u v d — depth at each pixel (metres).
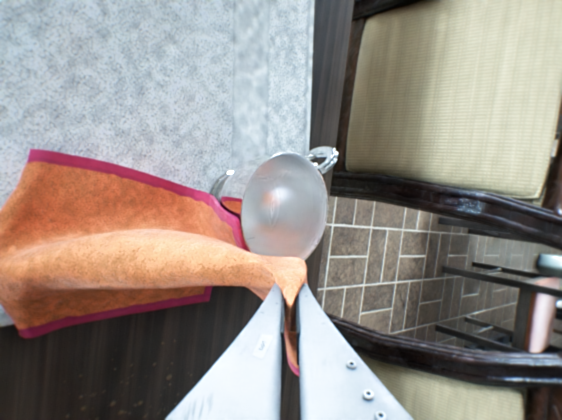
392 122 0.634
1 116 0.207
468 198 0.553
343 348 0.134
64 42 0.222
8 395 0.228
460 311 2.460
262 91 0.317
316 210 0.293
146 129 0.259
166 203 0.271
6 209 0.207
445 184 0.587
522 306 1.955
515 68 0.532
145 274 0.185
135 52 0.249
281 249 0.295
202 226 0.280
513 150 0.531
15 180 0.215
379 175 0.637
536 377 0.563
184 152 0.279
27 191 0.211
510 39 0.537
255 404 0.114
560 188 0.507
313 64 0.356
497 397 0.589
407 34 0.626
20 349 0.229
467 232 2.392
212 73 0.286
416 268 2.035
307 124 0.354
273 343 0.138
